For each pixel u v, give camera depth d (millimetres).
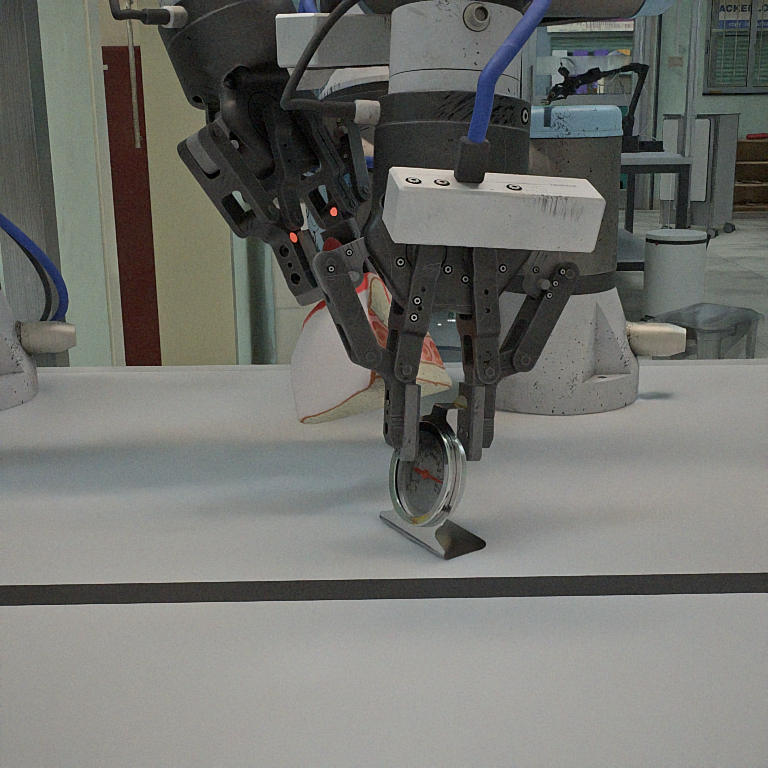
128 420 748
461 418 543
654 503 582
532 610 463
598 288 751
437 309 520
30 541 544
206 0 564
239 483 622
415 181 441
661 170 5177
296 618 459
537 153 720
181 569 508
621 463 646
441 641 438
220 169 553
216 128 547
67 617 463
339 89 711
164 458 667
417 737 372
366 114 508
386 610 465
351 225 615
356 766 356
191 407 778
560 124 715
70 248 1072
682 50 9538
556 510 574
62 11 1057
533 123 720
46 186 994
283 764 358
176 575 502
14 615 465
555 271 532
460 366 897
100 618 461
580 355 741
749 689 399
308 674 414
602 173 730
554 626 449
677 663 418
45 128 994
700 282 4691
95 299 1164
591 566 505
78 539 545
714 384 819
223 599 477
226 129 567
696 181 7694
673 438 692
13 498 603
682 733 372
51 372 897
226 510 581
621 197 10029
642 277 6205
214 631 449
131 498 601
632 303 5435
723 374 848
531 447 678
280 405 779
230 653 430
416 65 496
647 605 466
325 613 463
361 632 446
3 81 953
